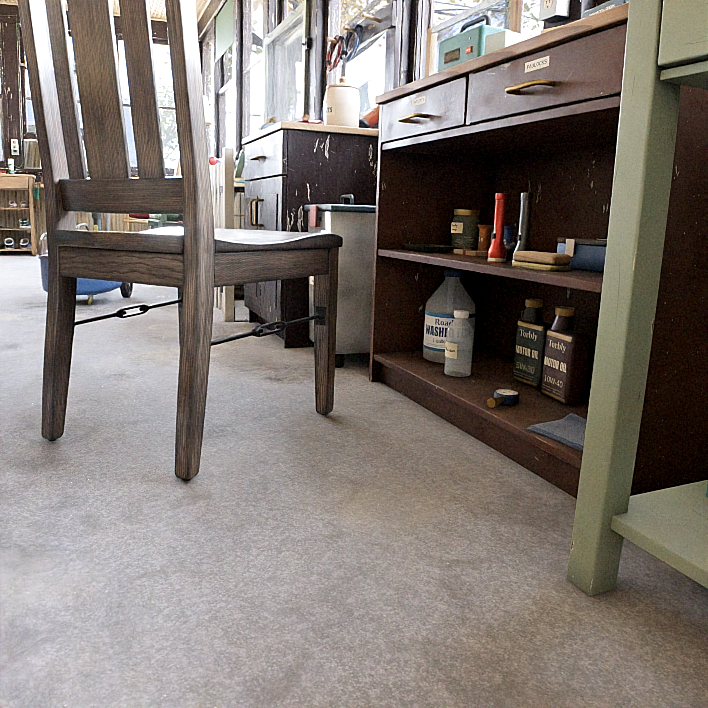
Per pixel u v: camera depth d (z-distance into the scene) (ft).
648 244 2.441
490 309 6.447
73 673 2.173
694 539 2.483
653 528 2.573
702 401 3.740
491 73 4.151
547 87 3.648
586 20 3.272
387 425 4.988
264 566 2.926
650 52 2.288
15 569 2.798
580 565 2.786
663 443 3.679
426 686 2.186
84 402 5.302
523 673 2.259
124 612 2.536
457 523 3.406
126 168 3.712
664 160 2.386
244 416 5.092
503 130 4.234
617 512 2.690
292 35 13.154
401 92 5.287
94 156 3.802
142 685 2.137
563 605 2.680
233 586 2.756
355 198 7.650
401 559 3.026
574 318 5.306
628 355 2.520
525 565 2.997
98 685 2.124
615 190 2.497
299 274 4.558
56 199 4.116
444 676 2.238
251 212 8.300
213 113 20.328
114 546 3.042
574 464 3.628
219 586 2.751
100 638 2.369
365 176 7.640
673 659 2.335
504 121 4.079
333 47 8.895
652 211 2.414
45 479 3.762
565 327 4.703
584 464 2.741
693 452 3.806
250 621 2.518
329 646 2.384
